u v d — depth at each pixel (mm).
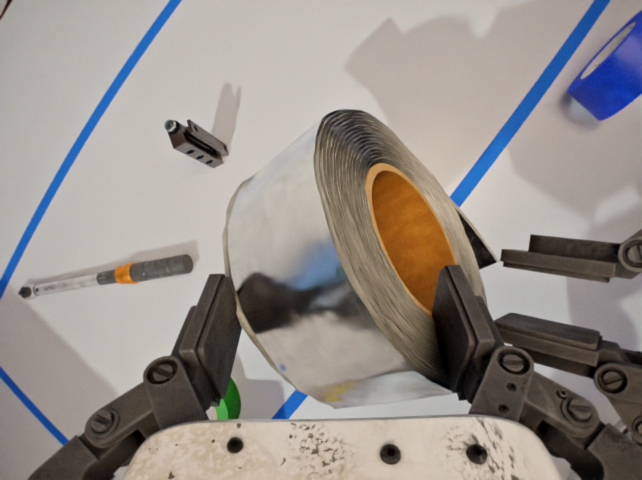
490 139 415
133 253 477
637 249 106
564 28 398
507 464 68
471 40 414
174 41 463
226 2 452
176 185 466
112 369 487
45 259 497
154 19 466
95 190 483
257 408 460
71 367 497
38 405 508
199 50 458
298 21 440
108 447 92
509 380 93
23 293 486
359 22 430
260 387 459
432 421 79
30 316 504
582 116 399
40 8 492
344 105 436
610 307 400
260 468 71
